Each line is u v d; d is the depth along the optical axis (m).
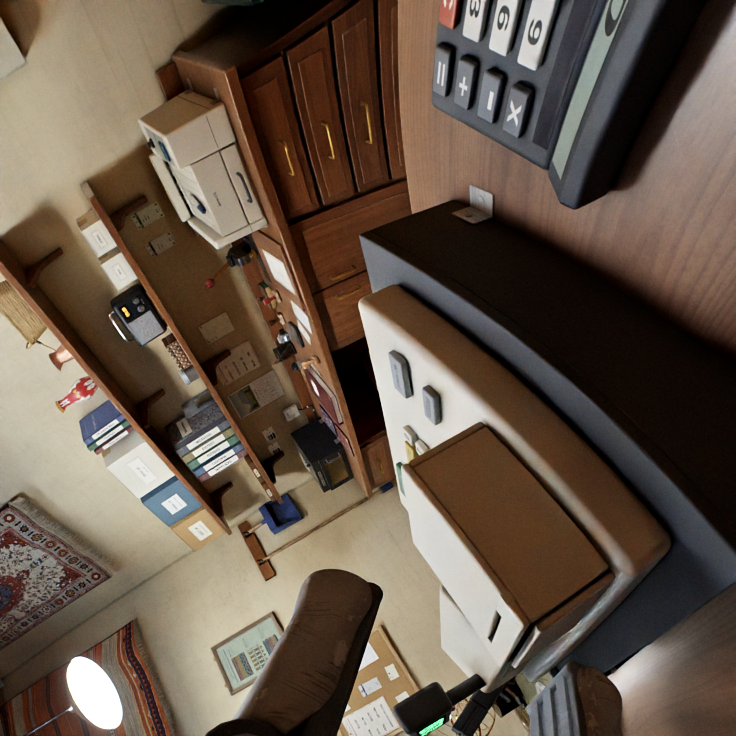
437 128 0.321
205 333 2.034
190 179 1.148
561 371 0.255
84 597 3.147
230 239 1.308
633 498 0.244
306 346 1.988
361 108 1.053
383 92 1.044
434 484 0.290
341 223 1.357
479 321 0.301
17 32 1.002
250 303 2.010
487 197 0.326
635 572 0.231
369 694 2.632
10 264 1.235
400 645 2.709
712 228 0.202
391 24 0.951
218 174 1.106
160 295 1.768
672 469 0.213
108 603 3.339
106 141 1.197
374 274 0.401
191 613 3.143
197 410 2.196
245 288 1.930
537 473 0.274
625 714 0.655
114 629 3.258
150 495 2.420
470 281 0.307
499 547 0.263
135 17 1.054
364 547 3.009
